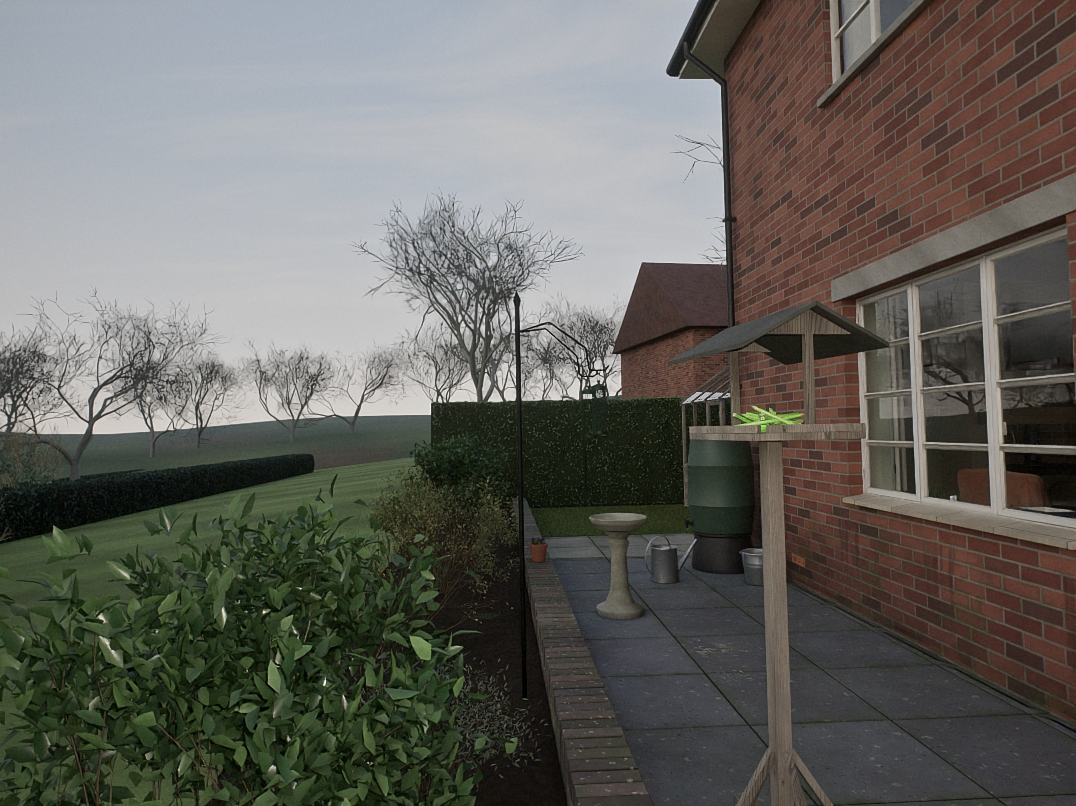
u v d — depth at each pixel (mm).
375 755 937
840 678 3303
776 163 5546
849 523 4495
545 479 10699
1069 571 2766
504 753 2609
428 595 1298
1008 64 3043
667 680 3323
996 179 3128
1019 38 2977
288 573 1231
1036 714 2857
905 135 3810
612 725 2433
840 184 4532
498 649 3853
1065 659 2794
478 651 3809
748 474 5741
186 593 1032
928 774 2388
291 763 849
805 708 2962
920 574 3746
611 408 10832
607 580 5518
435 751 1135
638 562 6226
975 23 3245
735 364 2200
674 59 6869
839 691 3142
